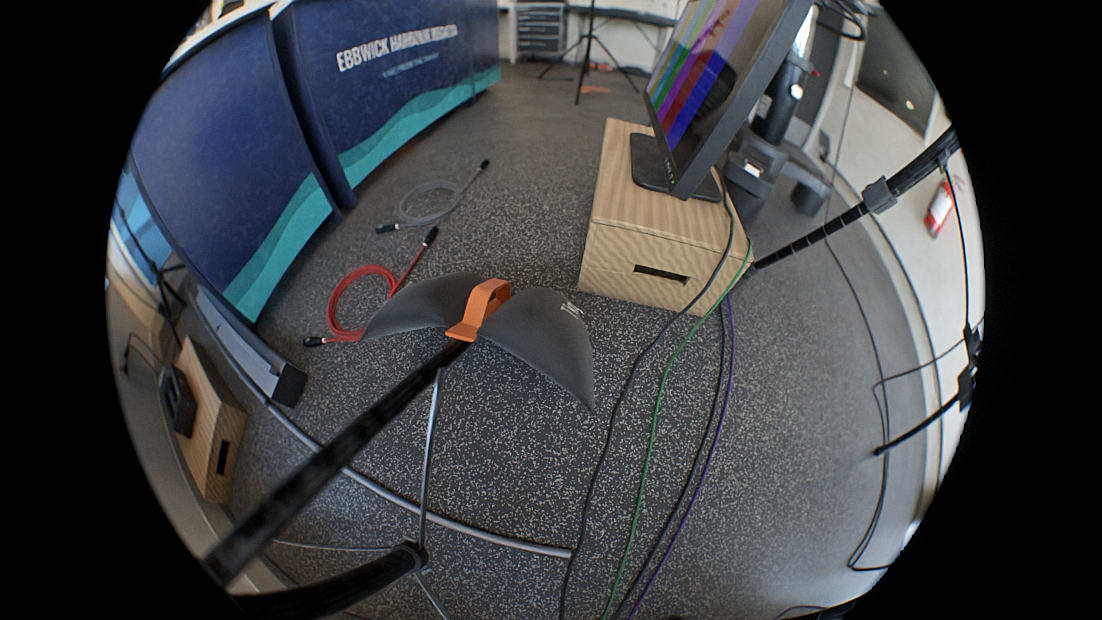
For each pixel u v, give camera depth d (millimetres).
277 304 515
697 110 268
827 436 341
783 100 527
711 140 231
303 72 331
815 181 693
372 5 383
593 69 2236
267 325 475
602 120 1177
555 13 1786
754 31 133
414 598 204
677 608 193
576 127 1094
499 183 796
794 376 445
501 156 903
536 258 619
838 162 1202
